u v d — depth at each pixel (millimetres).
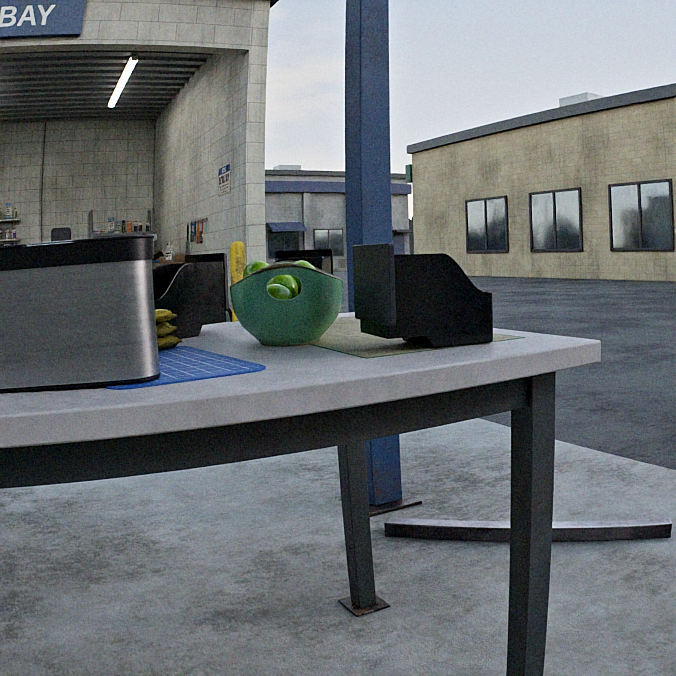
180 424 619
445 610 1508
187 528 1976
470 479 2536
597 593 1541
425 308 931
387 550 1885
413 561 1807
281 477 2564
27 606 1272
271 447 737
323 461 2793
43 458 574
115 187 9834
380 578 1695
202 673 1153
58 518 1905
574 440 3007
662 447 2781
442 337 946
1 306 594
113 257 653
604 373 4631
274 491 2395
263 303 937
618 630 1340
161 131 9717
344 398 731
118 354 663
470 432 3240
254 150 6071
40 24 4603
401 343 1008
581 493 2307
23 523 1802
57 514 1939
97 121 9540
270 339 987
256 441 726
